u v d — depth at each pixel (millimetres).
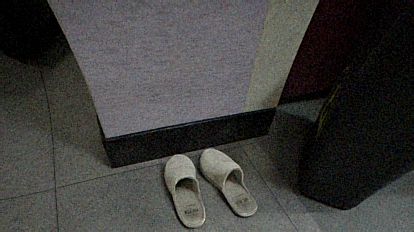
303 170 633
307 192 645
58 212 592
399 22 376
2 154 685
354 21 749
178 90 563
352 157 494
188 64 519
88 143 732
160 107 584
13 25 886
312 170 587
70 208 600
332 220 624
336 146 492
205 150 677
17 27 891
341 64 834
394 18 398
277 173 705
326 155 525
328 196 619
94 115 809
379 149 461
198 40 488
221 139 737
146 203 621
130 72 490
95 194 628
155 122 615
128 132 611
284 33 549
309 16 552
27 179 643
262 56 567
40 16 973
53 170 666
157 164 698
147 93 542
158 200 629
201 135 694
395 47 374
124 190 640
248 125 728
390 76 382
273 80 634
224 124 690
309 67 786
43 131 751
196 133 681
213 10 465
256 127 748
